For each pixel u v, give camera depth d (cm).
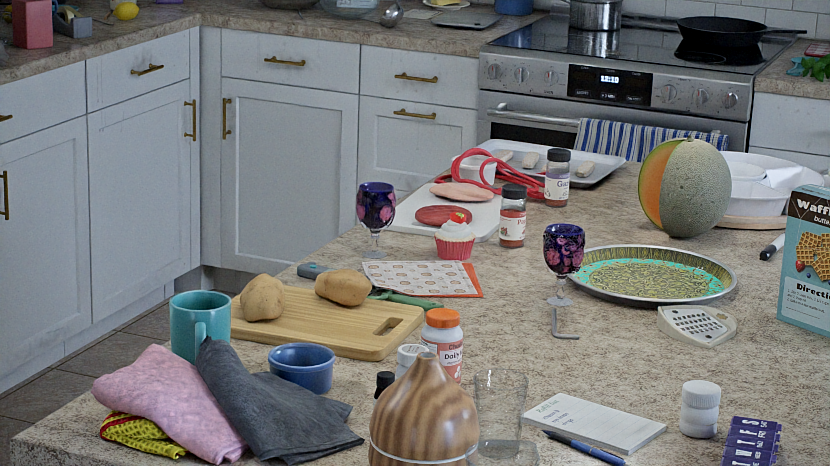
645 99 436.5
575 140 448.2
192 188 499.3
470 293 256.2
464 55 457.3
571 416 211.1
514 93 452.6
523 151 342.0
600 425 208.7
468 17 485.1
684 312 245.9
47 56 418.5
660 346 238.2
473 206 299.0
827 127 423.5
